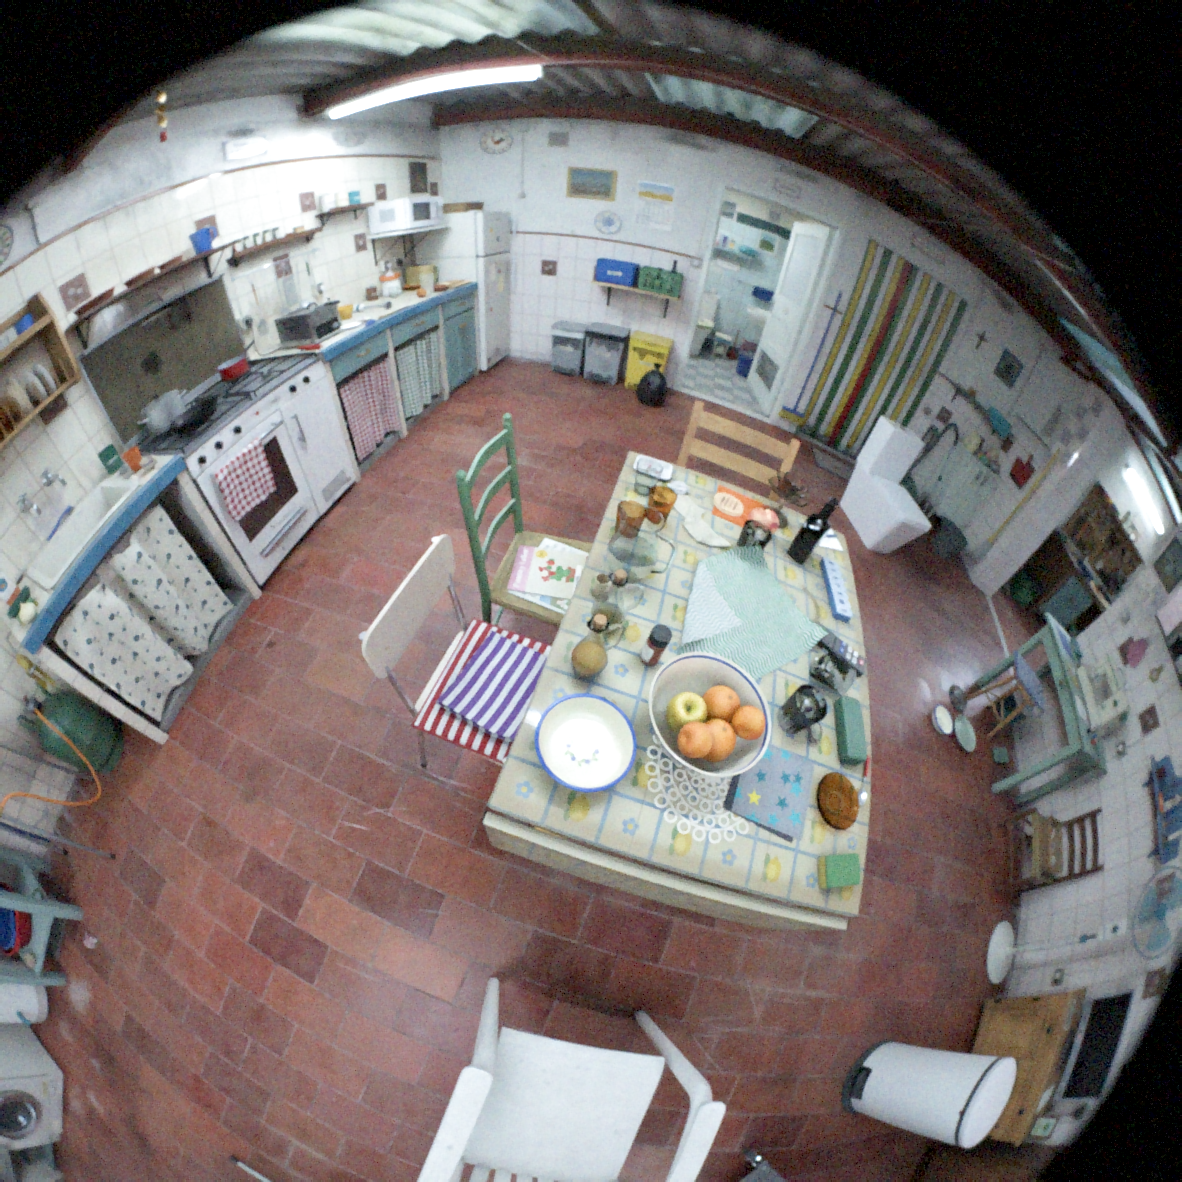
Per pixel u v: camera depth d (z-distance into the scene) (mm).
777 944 1221
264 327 1530
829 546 1068
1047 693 1295
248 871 1319
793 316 2151
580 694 764
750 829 705
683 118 755
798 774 750
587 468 2358
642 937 1263
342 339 1573
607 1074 748
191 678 1626
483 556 1204
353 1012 1122
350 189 1233
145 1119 709
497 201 1875
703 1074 1015
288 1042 1042
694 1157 466
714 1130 495
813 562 1034
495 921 1290
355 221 1481
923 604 2018
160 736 1489
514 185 1709
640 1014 1104
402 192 1553
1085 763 802
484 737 1064
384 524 2106
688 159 1132
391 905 1302
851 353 1968
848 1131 764
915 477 2503
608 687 834
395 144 1112
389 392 2142
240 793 1451
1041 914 887
